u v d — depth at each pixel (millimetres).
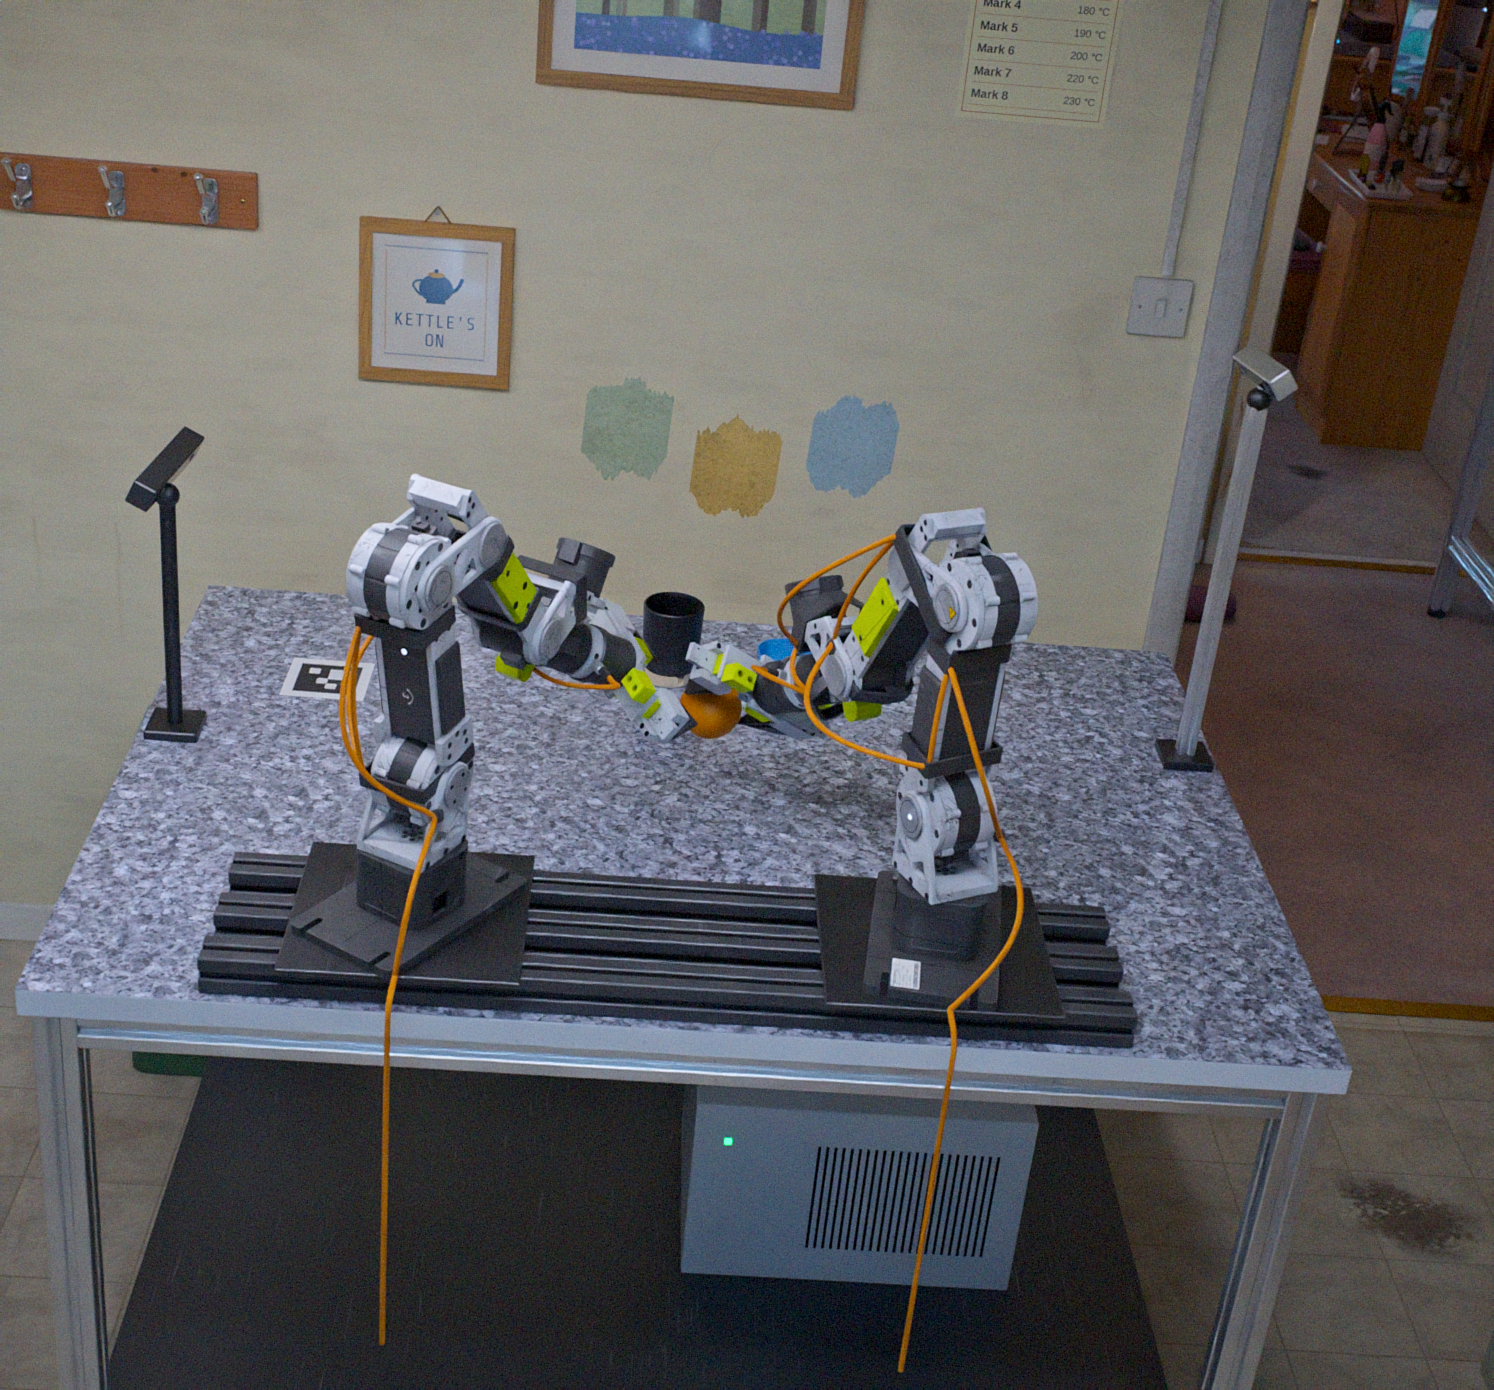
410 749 2009
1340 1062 2078
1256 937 2266
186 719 2464
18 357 3146
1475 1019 3751
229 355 3147
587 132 3001
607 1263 2698
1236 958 2226
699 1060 2064
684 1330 2606
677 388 3175
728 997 2033
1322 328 6381
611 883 2181
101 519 3265
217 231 3062
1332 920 4009
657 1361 2557
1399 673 5003
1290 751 4605
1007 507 3267
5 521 3265
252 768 2402
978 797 2036
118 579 3311
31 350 3141
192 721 2461
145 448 3213
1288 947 2254
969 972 2063
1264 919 2299
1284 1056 2079
